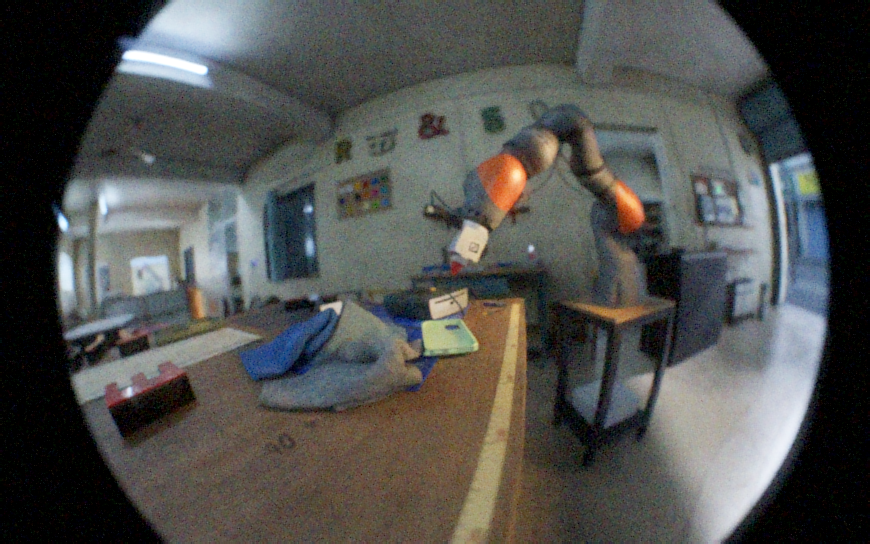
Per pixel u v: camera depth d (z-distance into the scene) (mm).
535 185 2207
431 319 537
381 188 2666
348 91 2338
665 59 1147
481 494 113
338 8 1018
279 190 3225
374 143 2621
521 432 171
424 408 224
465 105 2295
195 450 99
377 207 2708
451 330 448
